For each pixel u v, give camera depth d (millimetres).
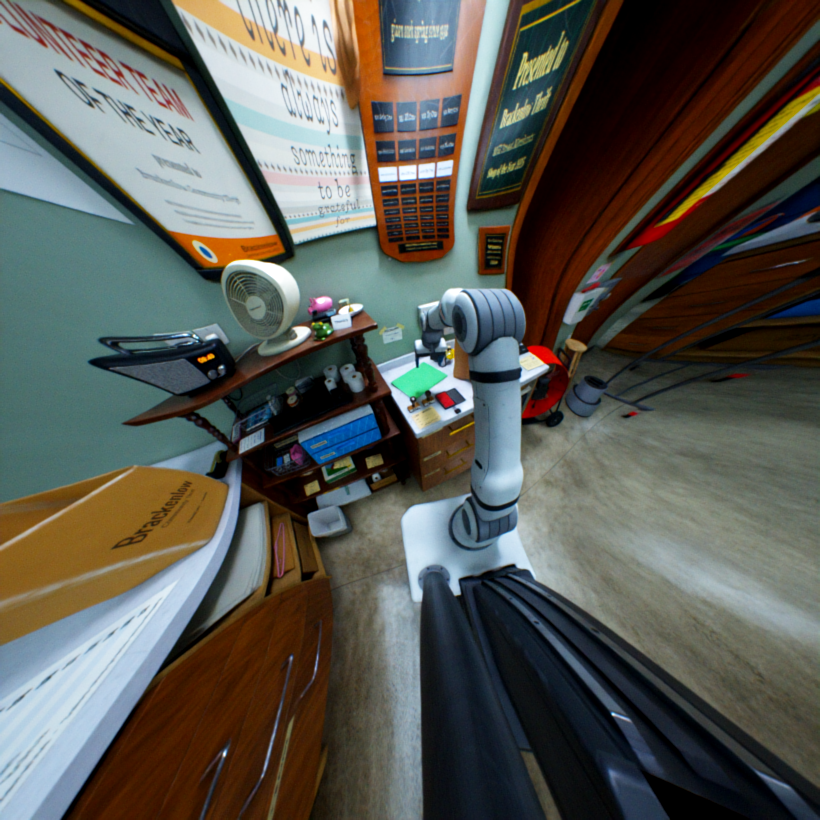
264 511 820
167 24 353
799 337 1762
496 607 224
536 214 1232
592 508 1080
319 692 705
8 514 437
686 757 134
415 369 1021
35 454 649
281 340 559
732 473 1210
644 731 140
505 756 68
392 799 701
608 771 125
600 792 135
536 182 672
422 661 102
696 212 1271
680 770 132
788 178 1439
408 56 424
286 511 1030
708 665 809
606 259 1186
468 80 473
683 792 218
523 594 241
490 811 59
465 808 60
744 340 1839
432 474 1181
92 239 425
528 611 201
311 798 669
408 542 493
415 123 456
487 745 66
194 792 464
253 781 541
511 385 253
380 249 649
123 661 409
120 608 462
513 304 221
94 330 494
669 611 860
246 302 428
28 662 454
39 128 368
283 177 408
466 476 1487
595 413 1616
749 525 1055
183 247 430
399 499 1437
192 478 519
